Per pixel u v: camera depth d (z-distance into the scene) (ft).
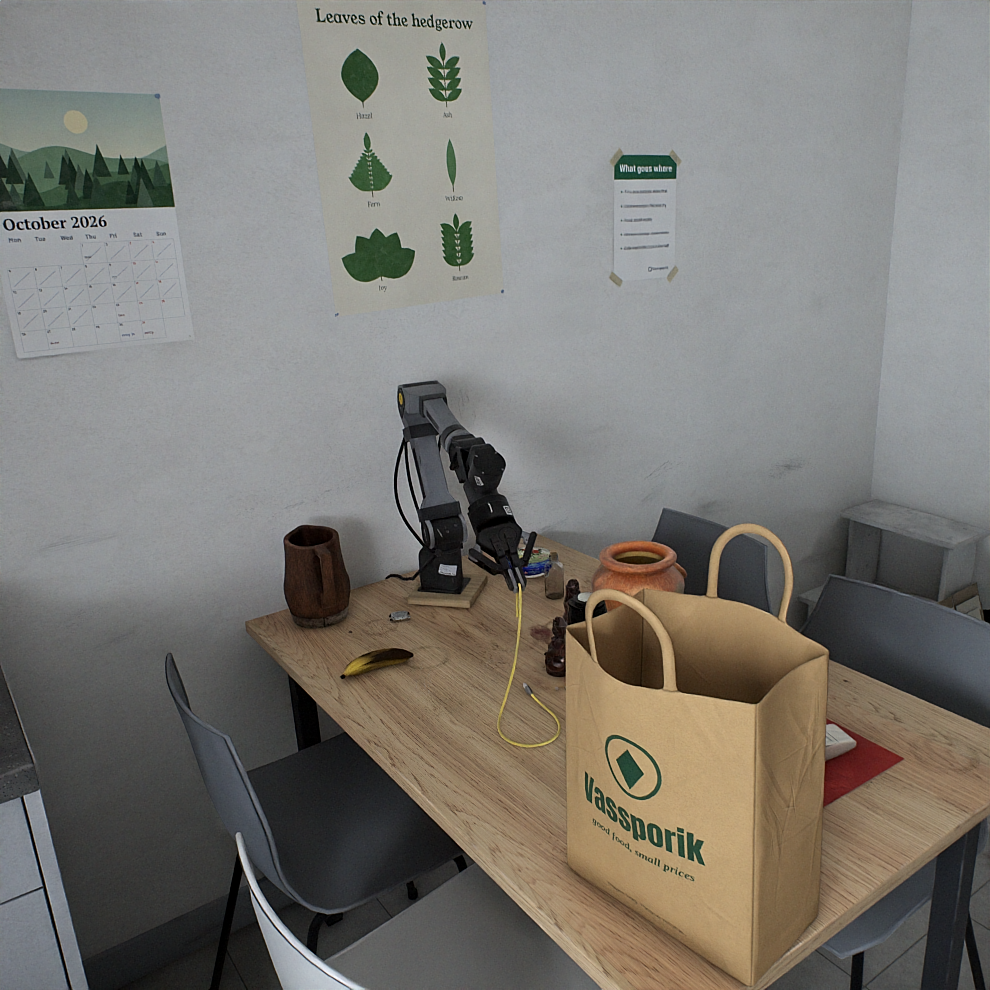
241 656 6.113
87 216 4.962
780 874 2.970
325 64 5.526
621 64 6.821
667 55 7.056
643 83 6.983
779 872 2.963
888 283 9.446
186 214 5.263
